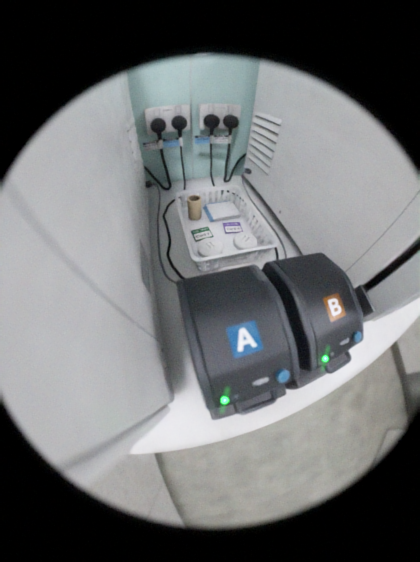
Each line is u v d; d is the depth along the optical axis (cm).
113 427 5.9
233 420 22.1
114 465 36.2
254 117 30.9
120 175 16.0
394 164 9.8
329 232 24.9
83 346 6.2
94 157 8.9
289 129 23.3
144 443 19.5
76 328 6.0
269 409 22.9
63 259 5.8
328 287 18.9
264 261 35.7
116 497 25.7
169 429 21.0
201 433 21.0
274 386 15.9
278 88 18.9
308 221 29.3
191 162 45.5
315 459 73.6
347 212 20.0
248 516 53.2
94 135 8.3
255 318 17.0
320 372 20.9
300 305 17.8
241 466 75.1
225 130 37.8
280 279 20.3
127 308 13.4
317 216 26.5
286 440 83.0
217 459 77.7
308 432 84.5
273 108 23.7
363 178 15.0
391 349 109.1
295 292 18.4
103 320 8.7
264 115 27.1
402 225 12.0
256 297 18.0
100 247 10.0
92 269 8.5
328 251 26.4
